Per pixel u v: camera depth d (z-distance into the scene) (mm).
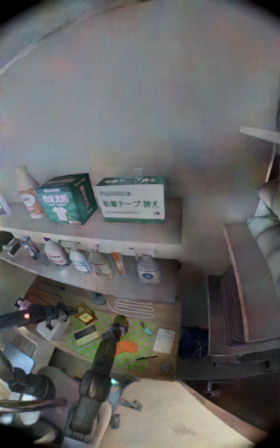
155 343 730
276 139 173
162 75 280
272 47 139
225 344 435
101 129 404
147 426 612
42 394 334
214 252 633
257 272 334
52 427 214
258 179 398
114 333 566
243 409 145
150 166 457
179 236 343
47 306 499
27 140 450
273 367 757
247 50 175
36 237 868
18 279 973
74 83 312
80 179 381
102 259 557
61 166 508
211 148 382
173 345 709
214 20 140
